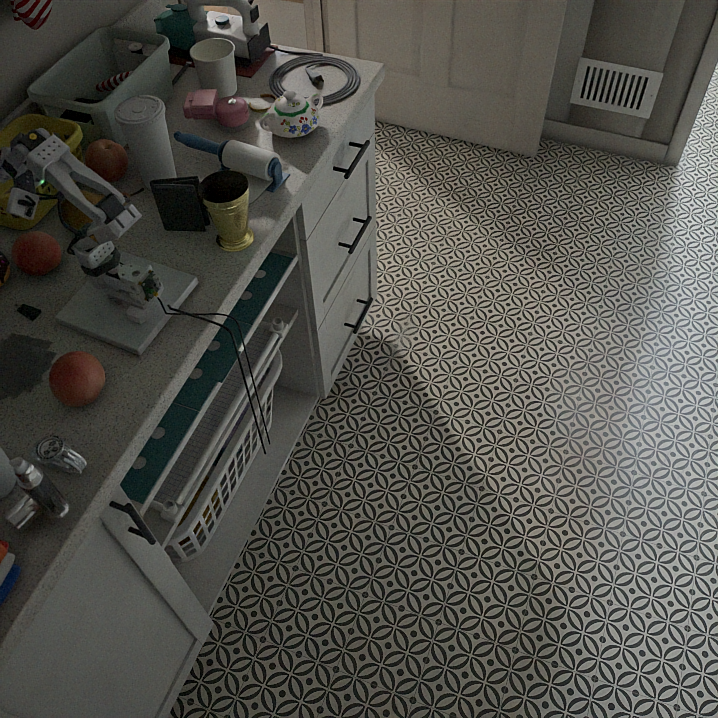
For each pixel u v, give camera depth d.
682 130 2.640
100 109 1.325
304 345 1.826
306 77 1.578
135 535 1.155
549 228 2.570
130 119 1.224
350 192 1.738
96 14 1.533
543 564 1.814
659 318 2.299
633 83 2.582
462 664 1.671
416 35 2.607
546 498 1.926
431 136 2.924
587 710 1.598
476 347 2.249
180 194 1.209
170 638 1.439
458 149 2.866
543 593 1.768
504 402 2.120
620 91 2.625
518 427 2.066
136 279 1.078
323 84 1.558
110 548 1.103
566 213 2.617
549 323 2.299
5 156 0.957
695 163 2.780
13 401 1.063
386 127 2.971
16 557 0.911
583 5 2.436
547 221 2.593
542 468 1.982
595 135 2.796
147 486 1.214
